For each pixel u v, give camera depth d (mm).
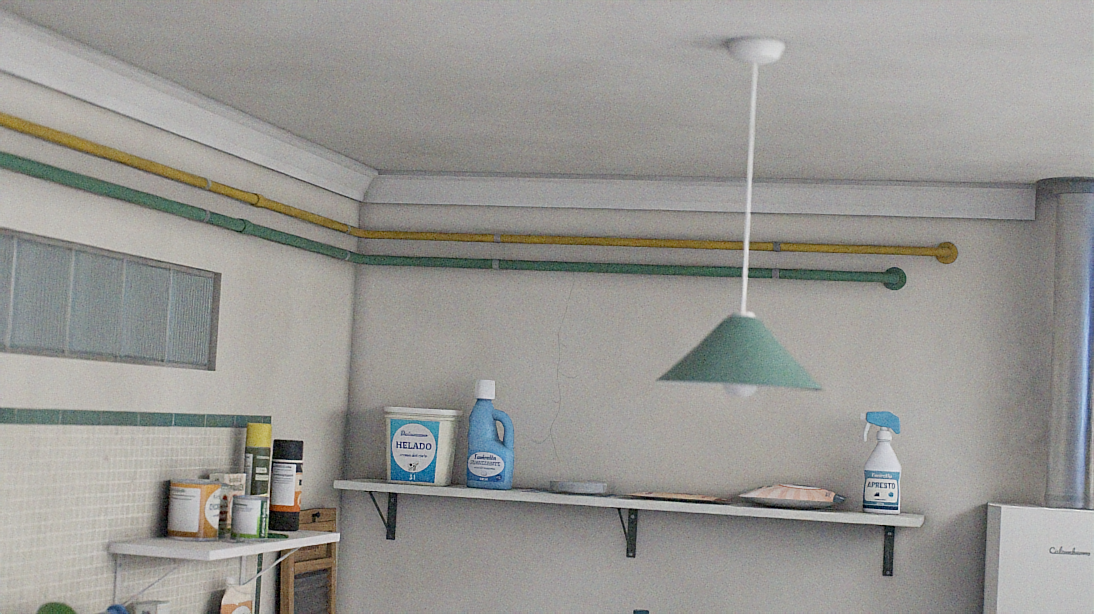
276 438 4172
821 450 4314
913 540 4246
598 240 4449
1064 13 2487
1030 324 4217
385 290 4613
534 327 4510
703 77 3102
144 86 3370
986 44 2714
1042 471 4186
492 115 3625
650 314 4440
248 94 3529
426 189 4574
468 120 3704
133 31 2968
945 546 4227
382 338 4605
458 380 4548
